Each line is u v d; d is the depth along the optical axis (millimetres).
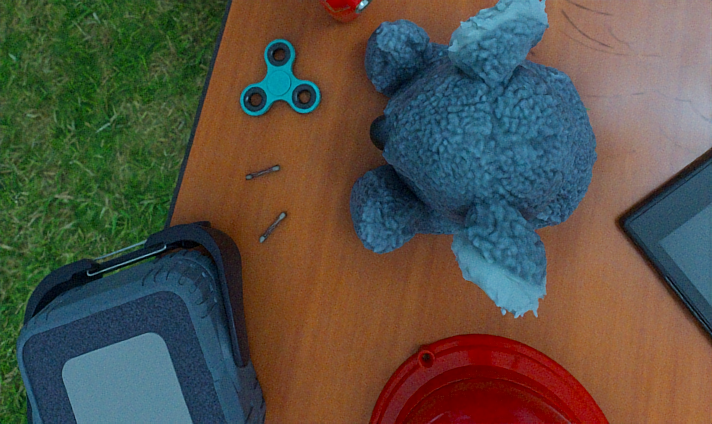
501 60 236
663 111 385
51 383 357
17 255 1237
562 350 361
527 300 215
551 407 318
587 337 360
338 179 418
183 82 1252
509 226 224
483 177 228
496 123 231
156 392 348
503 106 232
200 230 387
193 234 387
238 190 431
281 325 400
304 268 406
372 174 378
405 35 370
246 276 413
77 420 354
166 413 347
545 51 411
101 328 354
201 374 345
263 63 454
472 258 224
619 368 352
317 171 422
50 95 1323
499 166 227
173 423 347
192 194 438
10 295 1216
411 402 352
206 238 384
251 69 454
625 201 375
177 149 1224
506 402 313
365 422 373
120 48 1317
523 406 311
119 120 1258
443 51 402
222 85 456
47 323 357
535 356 359
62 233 1228
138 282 356
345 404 379
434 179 244
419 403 340
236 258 399
